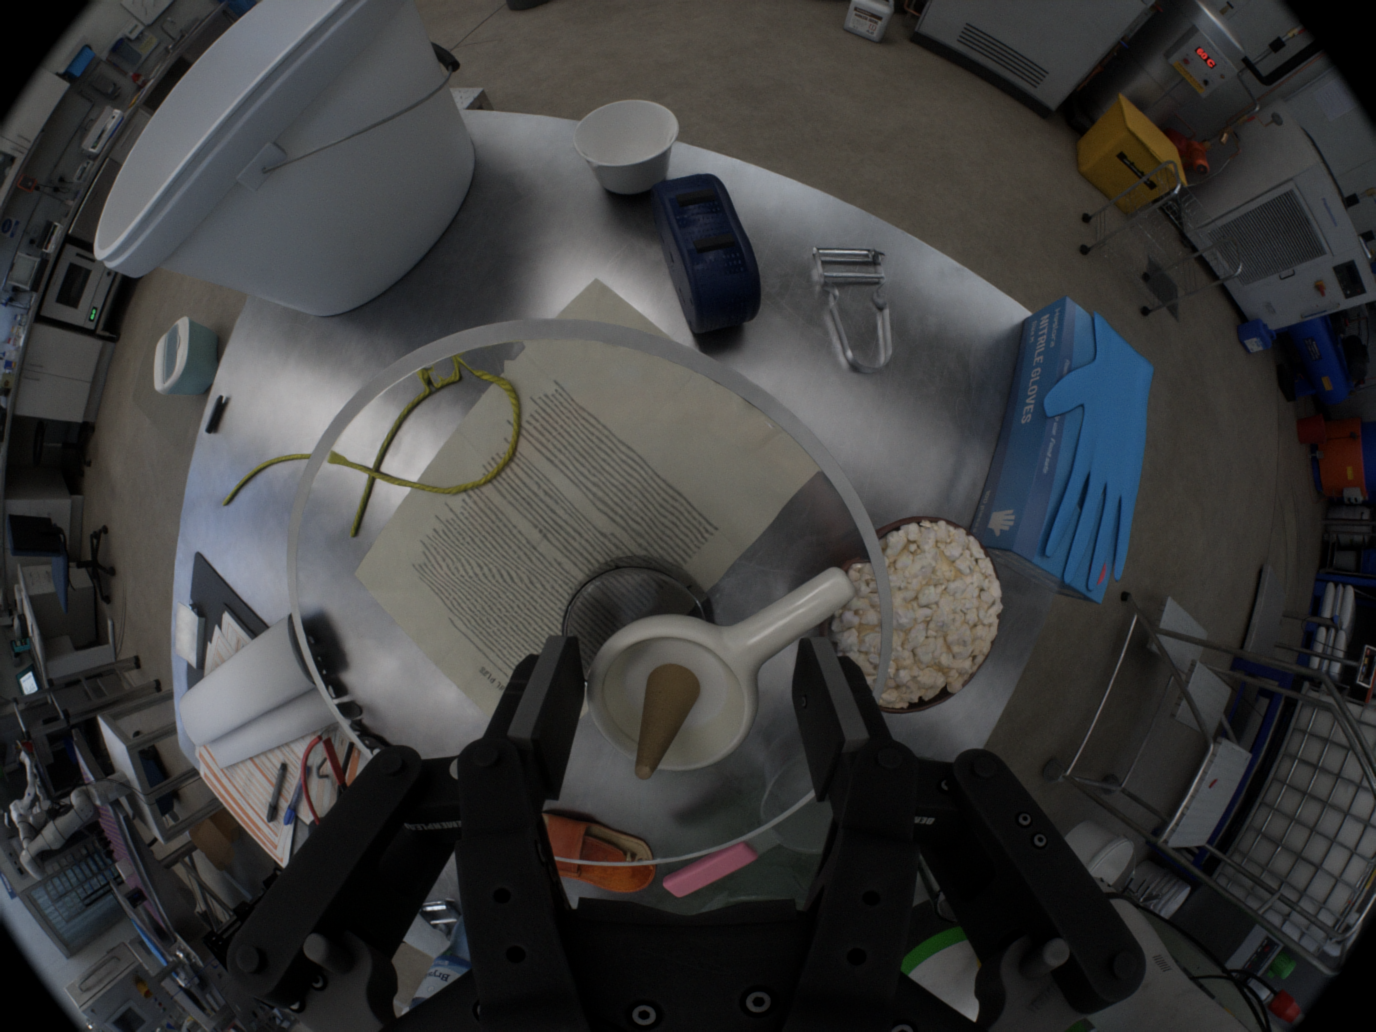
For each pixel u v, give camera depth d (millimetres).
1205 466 1240
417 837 66
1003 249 1235
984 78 1193
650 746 96
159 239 104
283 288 249
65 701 616
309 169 164
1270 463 1225
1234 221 757
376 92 160
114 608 1323
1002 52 965
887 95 1220
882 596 155
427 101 212
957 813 63
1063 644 1268
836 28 1208
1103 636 1266
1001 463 321
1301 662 1185
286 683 310
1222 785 585
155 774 1222
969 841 67
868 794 64
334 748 343
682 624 116
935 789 68
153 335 1275
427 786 67
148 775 1161
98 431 1297
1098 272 1228
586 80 1232
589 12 1216
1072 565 270
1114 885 1299
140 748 674
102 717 616
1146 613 1261
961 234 1237
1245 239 775
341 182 195
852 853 50
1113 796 1283
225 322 1269
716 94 1231
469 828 57
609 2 1213
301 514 128
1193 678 807
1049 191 1221
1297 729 611
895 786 65
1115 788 1148
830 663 99
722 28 1217
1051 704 1274
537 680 94
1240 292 1050
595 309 337
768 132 1234
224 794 350
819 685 93
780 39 1216
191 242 135
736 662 113
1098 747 1277
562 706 96
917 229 1239
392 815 56
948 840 66
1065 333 269
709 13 1213
